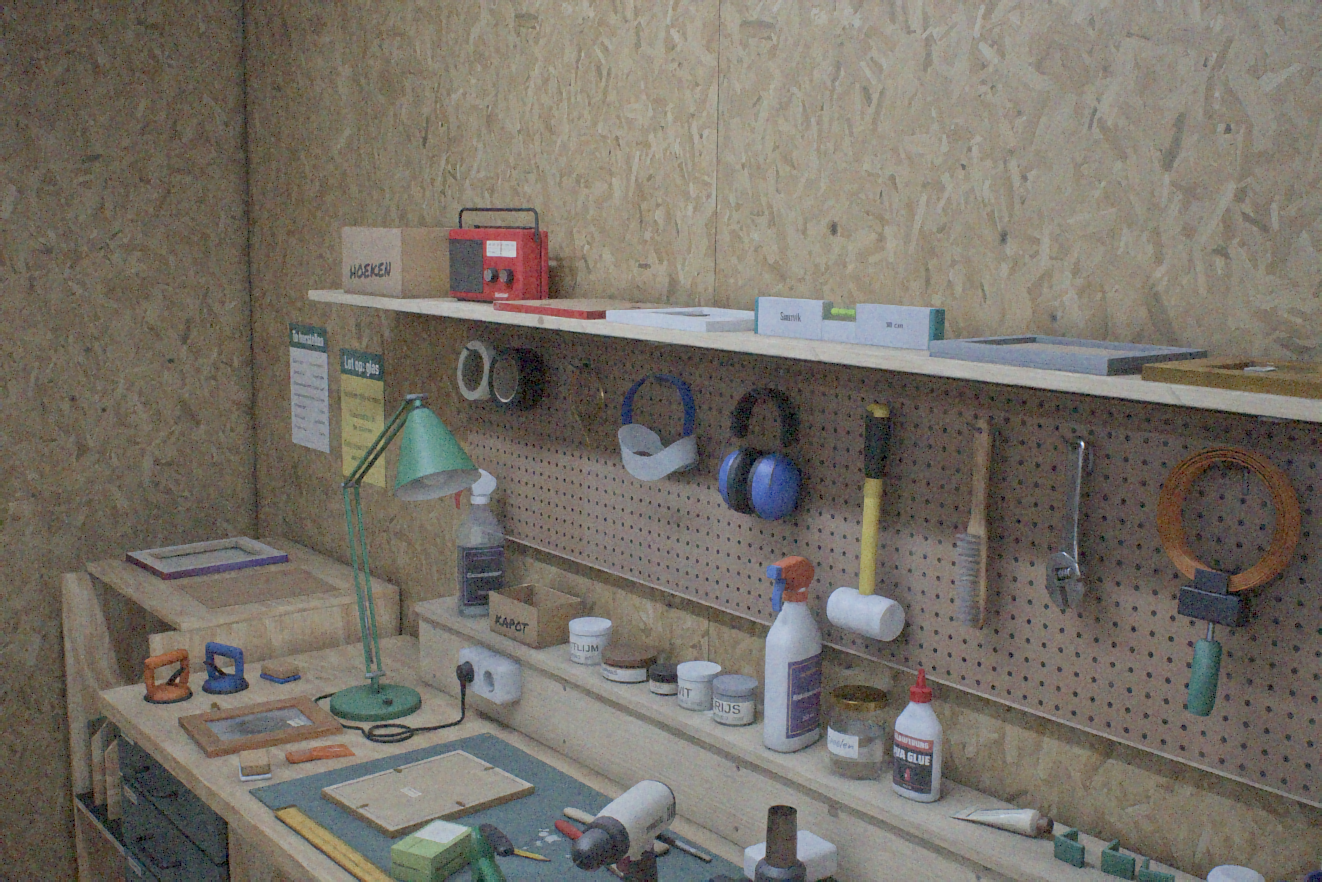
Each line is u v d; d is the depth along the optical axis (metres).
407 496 2.431
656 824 1.679
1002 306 1.824
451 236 2.590
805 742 2.065
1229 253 1.573
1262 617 1.553
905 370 1.672
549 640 2.539
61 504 3.468
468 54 2.771
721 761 2.127
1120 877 1.664
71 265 3.410
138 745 2.645
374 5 3.050
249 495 3.768
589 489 2.534
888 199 1.960
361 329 3.223
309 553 3.480
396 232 2.644
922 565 1.936
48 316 3.392
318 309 3.389
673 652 2.424
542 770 2.379
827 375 2.047
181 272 3.579
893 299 1.969
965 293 1.869
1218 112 1.568
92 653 3.378
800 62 2.069
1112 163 1.680
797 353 1.811
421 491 2.451
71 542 3.494
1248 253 1.556
